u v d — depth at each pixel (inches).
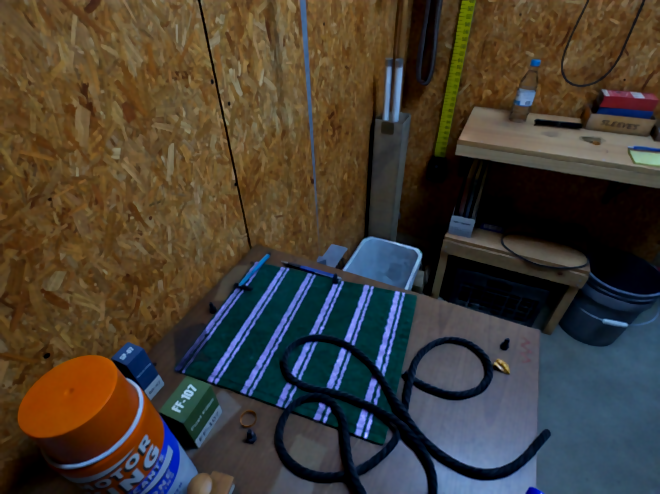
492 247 61.07
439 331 24.62
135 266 21.10
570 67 52.57
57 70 14.92
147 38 18.11
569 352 63.77
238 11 23.24
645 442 51.90
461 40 55.96
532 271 59.71
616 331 61.39
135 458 12.41
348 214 54.40
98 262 18.88
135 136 18.92
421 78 60.97
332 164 43.81
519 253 59.73
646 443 51.80
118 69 17.20
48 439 10.23
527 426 19.58
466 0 52.79
